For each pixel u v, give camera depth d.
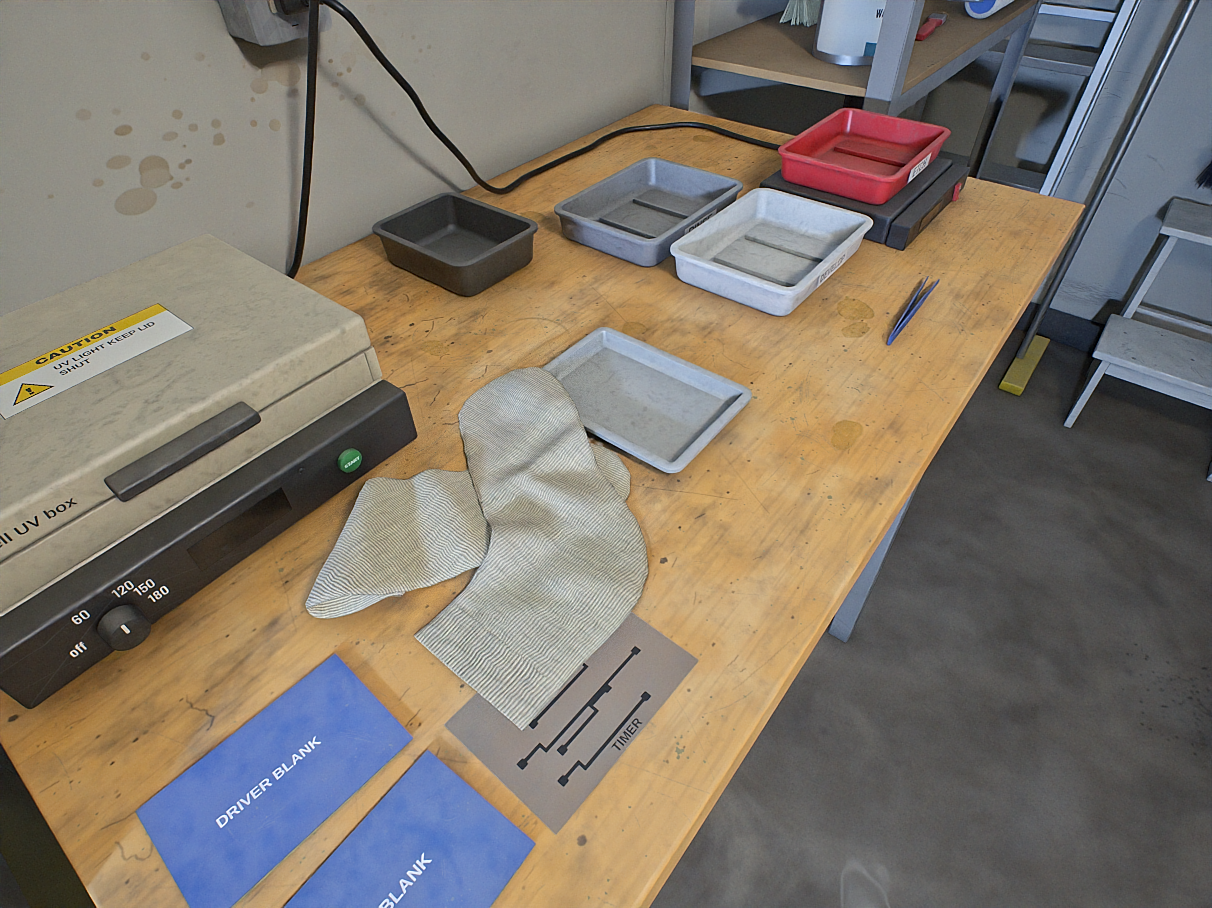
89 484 0.343
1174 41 1.405
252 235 0.636
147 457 0.357
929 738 1.218
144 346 0.413
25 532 0.328
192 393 0.379
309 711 0.345
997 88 1.425
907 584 1.457
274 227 0.649
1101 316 1.968
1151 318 1.816
